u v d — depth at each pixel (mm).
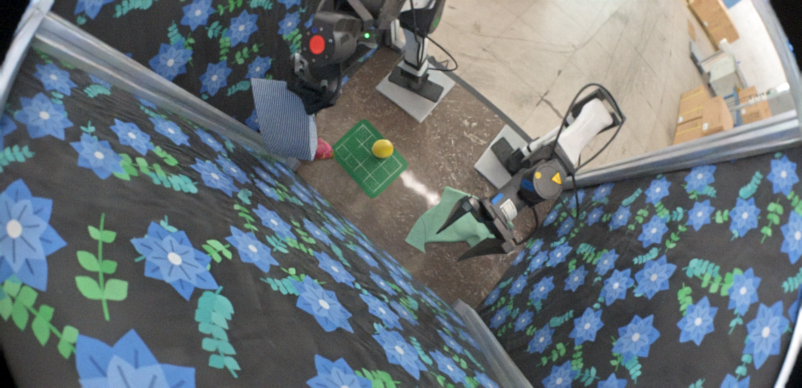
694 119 1328
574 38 1641
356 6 276
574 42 1640
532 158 435
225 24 329
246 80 489
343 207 877
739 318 87
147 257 113
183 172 235
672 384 143
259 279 212
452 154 876
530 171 379
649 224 366
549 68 1636
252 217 308
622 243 421
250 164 501
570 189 806
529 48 1642
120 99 184
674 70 1619
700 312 163
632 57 1630
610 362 273
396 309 431
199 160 297
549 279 601
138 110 218
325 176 880
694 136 1280
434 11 444
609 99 419
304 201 616
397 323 375
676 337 184
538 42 1643
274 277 236
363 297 372
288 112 475
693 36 1588
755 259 88
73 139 82
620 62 1630
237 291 173
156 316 91
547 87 1632
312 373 159
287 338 174
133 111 204
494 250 427
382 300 421
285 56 540
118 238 97
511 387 392
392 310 412
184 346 94
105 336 52
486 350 557
